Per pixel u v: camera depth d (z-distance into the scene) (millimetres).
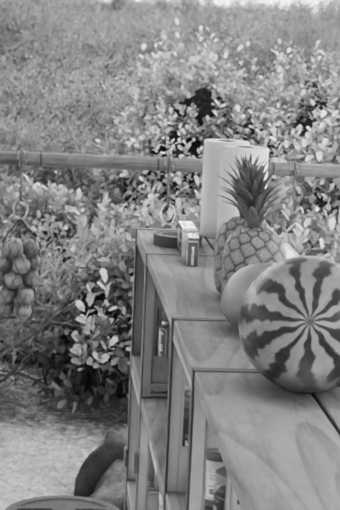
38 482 6265
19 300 4088
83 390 7286
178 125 11336
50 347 7438
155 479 3753
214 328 2582
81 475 6074
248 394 2142
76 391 7167
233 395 2132
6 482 6243
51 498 4257
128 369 6932
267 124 11254
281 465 1810
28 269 4077
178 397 2669
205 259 3307
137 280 3739
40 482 6267
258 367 2127
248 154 3435
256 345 2091
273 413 2046
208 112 11380
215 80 11127
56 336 7421
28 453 6664
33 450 6713
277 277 2090
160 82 11706
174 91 11268
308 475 1775
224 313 2554
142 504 3441
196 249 3200
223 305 2545
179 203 7256
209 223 3619
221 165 3474
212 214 3611
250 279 2492
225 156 3456
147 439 3415
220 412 2037
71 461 6580
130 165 4136
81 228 7593
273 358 2078
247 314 2106
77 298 7982
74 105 17964
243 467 1793
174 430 2679
